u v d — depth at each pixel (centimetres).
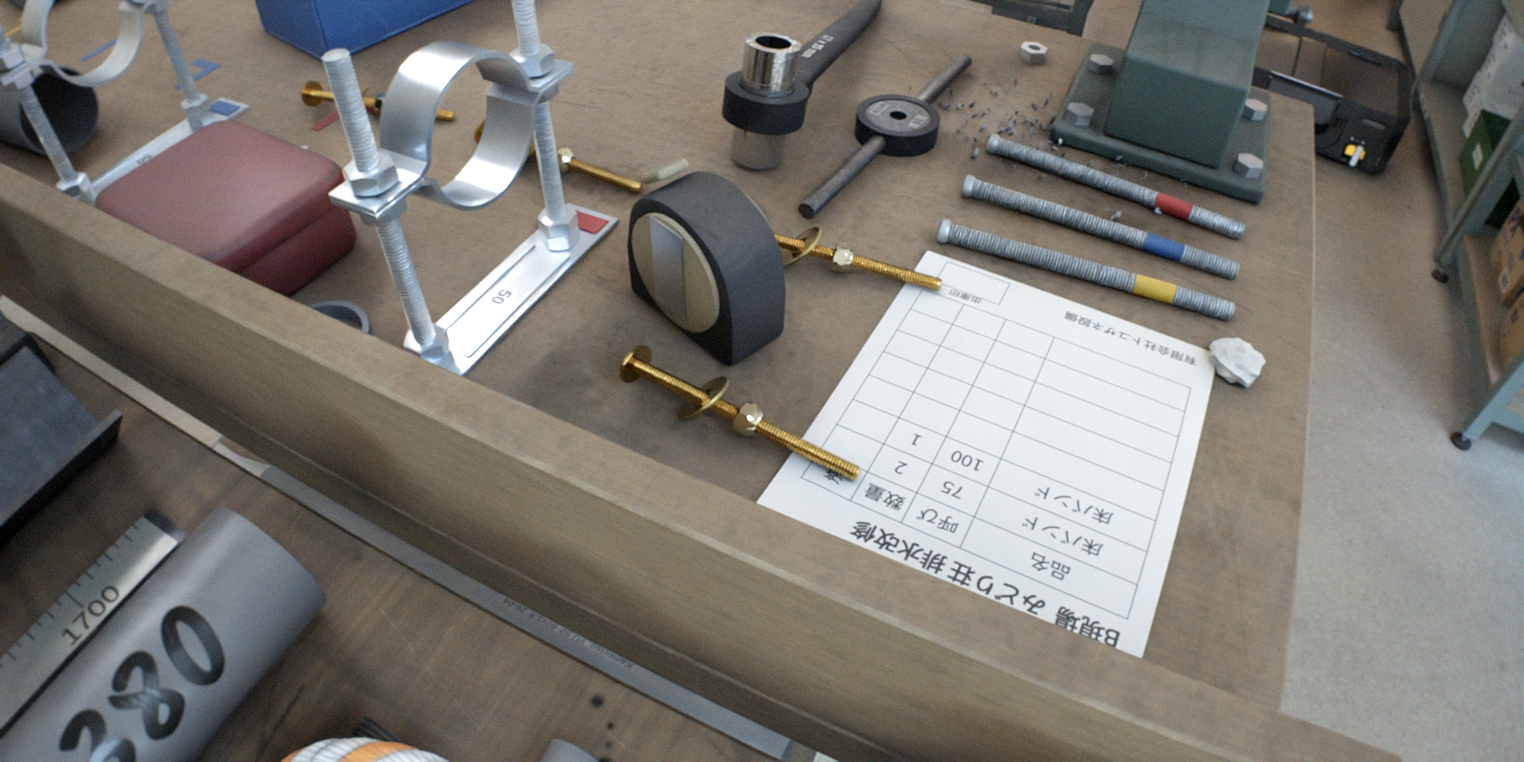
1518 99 200.7
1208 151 47.4
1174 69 45.4
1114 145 49.7
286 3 57.0
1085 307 41.2
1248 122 52.2
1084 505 33.4
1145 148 49.3
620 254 43.5
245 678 24.5
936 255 43.7
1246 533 32.5
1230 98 44.8
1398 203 199.0
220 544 24.9
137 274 30.8
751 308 36.3
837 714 26.6
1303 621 121.2
